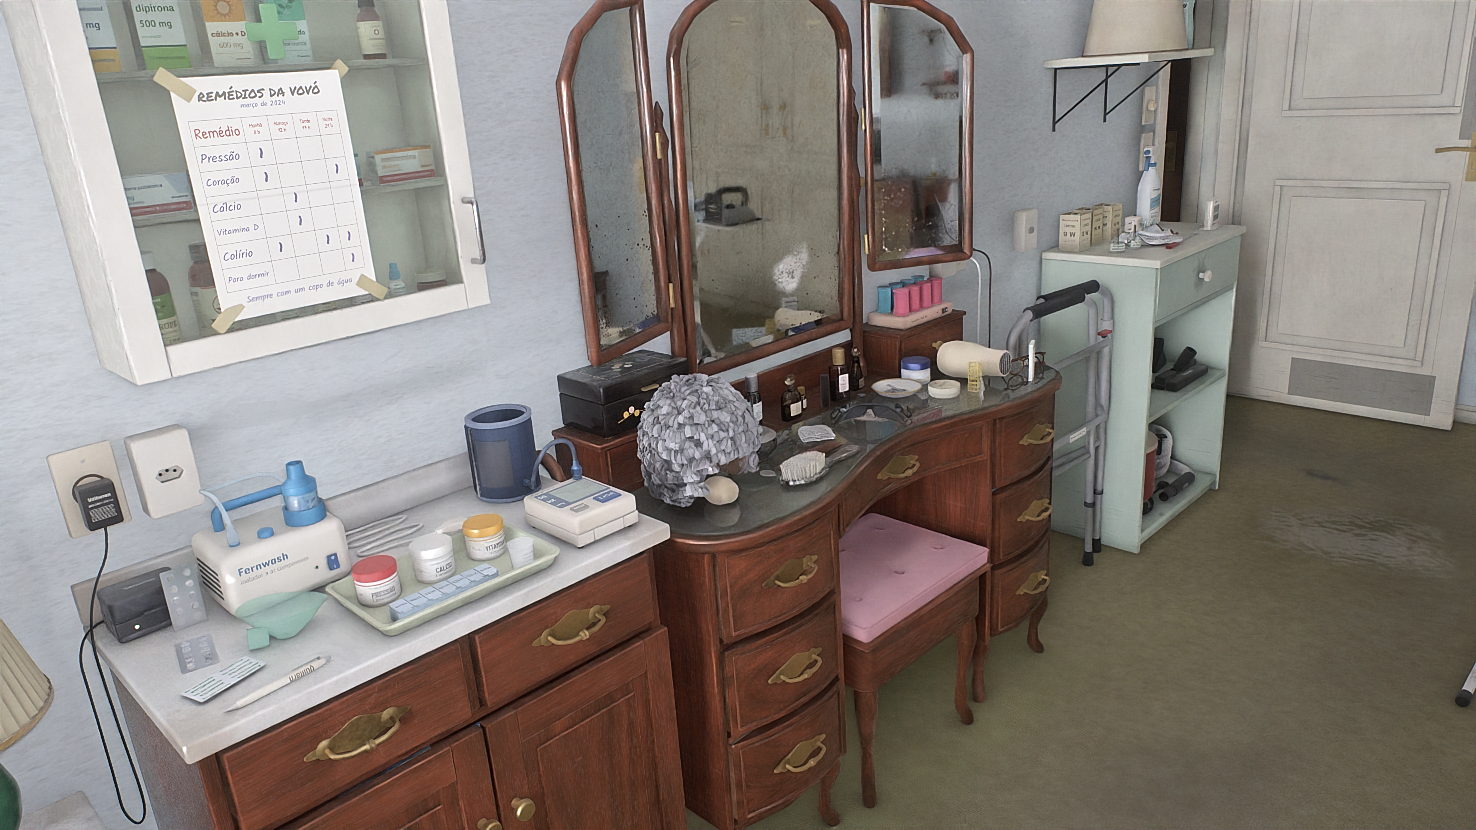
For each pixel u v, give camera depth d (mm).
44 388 1311
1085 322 3001
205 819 1205
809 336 2282
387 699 1286
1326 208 3909
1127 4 2765
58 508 1347
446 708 1352
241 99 1264
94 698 1421
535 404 1858
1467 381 3871
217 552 1347
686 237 1954
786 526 1694
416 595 1345
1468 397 3883
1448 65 3529
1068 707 2395
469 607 1357
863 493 1973
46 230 1282
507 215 1746
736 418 1671
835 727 1956
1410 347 3842
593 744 1552
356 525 1628
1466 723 2243
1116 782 2141
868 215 2332
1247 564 2981
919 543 2241
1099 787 2130
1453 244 3659
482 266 1539
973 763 2229
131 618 1325
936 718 2389
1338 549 3026
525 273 1792
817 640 1850
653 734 1643
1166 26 2761
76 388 1337
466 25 1630
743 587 1703
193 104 1227
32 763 1380
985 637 2357
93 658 1410
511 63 1699
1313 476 3534
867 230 2346
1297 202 3975
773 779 1846
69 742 1408
